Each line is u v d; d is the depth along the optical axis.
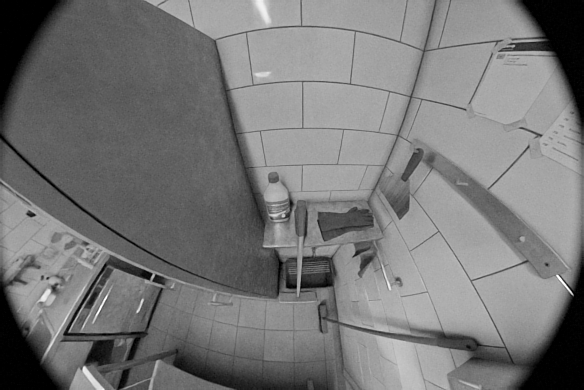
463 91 0.129
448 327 0.140
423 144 0.276
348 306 0.780
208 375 0.540
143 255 0.103
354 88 0.297
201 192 0.238
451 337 0.122
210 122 0.255
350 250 0.872
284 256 1.278
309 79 0.290
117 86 0.060
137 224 0.101
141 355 0.494
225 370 0.598
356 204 0.632
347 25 0.178
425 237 0.283
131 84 0.074
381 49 0.206
